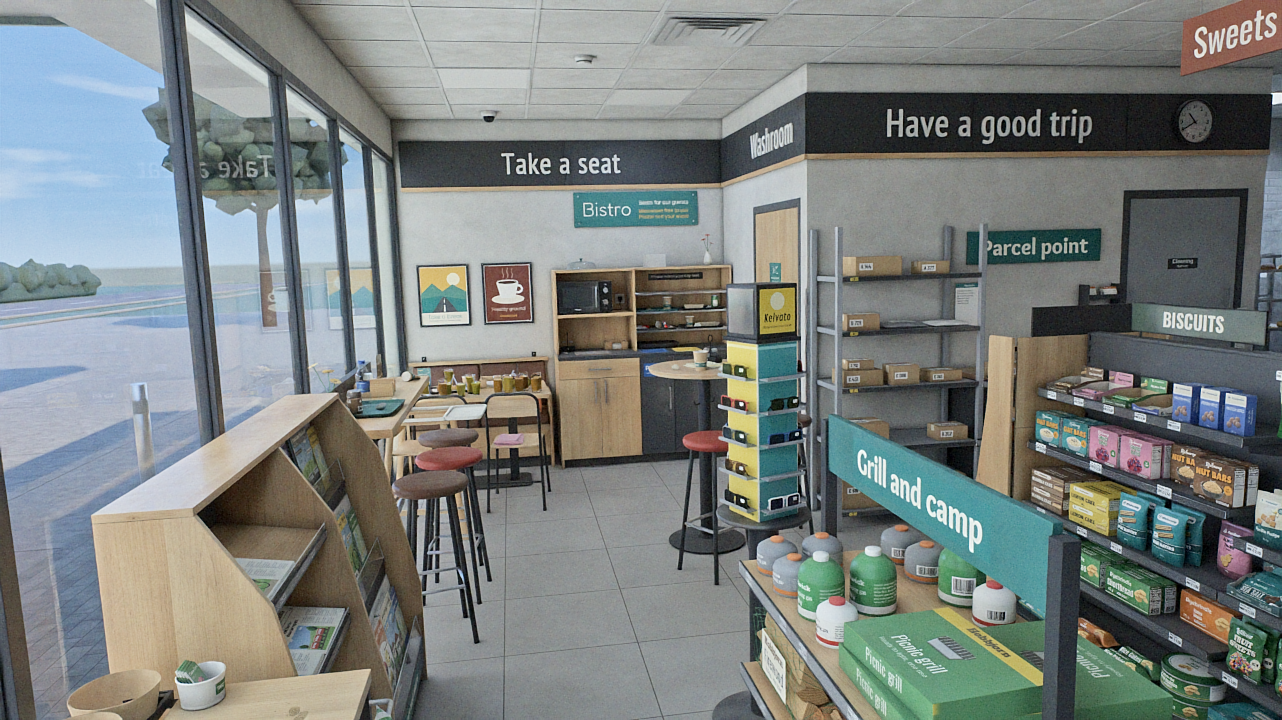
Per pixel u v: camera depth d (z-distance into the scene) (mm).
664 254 6872
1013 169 5357
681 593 4144
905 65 5149
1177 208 5593
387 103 5959
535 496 5899
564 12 3863
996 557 1454
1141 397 3035
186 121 2365
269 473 2347
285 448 2775
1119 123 5423
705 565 4506
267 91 5883
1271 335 7586
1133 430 3289
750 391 2749
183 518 1711
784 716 1988
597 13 3894
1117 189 5500
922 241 5314
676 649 3559
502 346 6980
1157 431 3166
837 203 5187
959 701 1332
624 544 4869
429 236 6769
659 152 6980
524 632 3762
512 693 3238
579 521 5315
